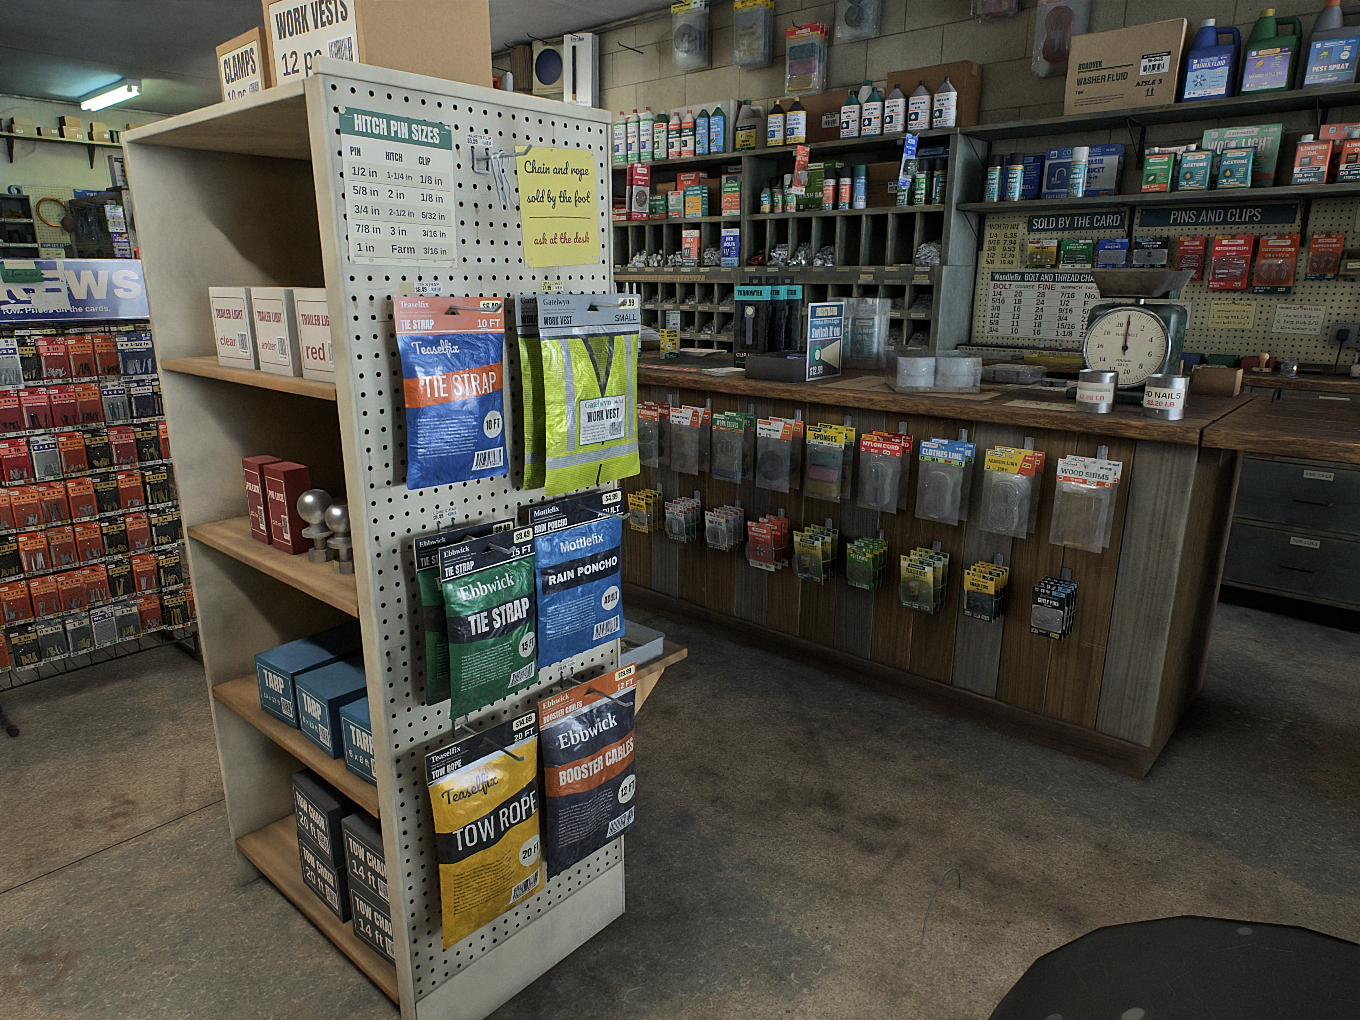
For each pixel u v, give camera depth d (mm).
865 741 2484
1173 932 467
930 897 1863
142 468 2717
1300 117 3326
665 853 2003
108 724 2574
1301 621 3345
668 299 5201
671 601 3335
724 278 4797
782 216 4534
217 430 1688
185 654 3047
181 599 2818
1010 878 1921
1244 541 3403
